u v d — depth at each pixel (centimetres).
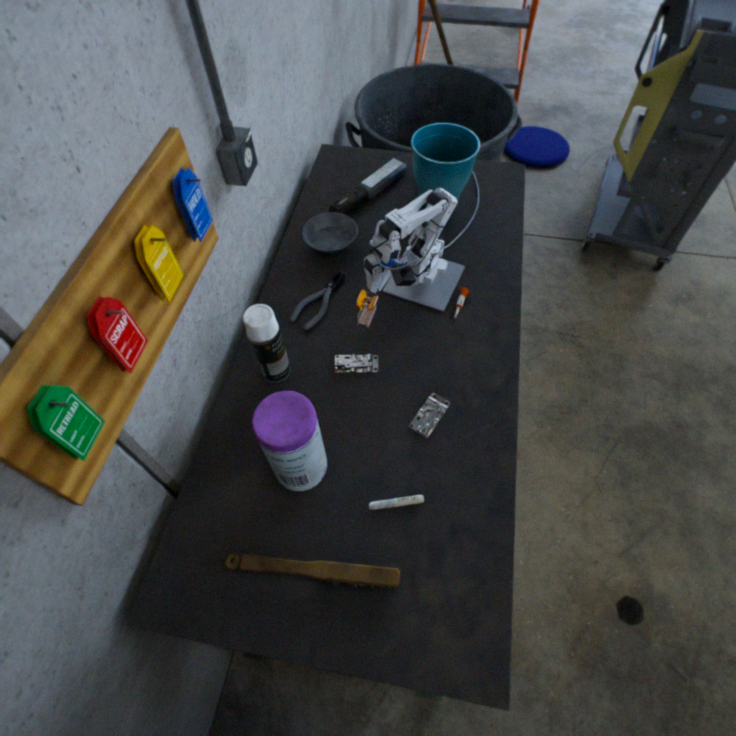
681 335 223.6
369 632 83.0
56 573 70.2
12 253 55.3
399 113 213.8
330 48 165.0
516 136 302.5
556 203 273.9
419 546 90.5
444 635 82.6
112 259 69.4
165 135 79.8
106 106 66.4
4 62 51.0
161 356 89.2
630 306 233.2
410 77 203.6
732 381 210.2
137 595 93.3
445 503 94.8
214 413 106.0
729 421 200.0
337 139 192.3
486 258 130.1
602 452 193.4
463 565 88.6
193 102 87.3
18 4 51.6
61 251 62.4
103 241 67.1
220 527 92.8
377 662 80.6
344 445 101.6
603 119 317.8
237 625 83.8
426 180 132.4
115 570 84.8
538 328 226.8
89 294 65.9
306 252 132.2
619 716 147.5
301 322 119.2
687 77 177.7
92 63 62.8
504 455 99.9
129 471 84.5
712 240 256.5
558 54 364.3
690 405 204.2
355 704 150.0
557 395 207.5
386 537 91.4
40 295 60.1
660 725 146.2
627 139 305.6
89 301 66.1
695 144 193.9
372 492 96.1
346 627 83.4
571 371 213.9
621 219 231.1
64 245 62.7
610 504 182.2
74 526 72.5
